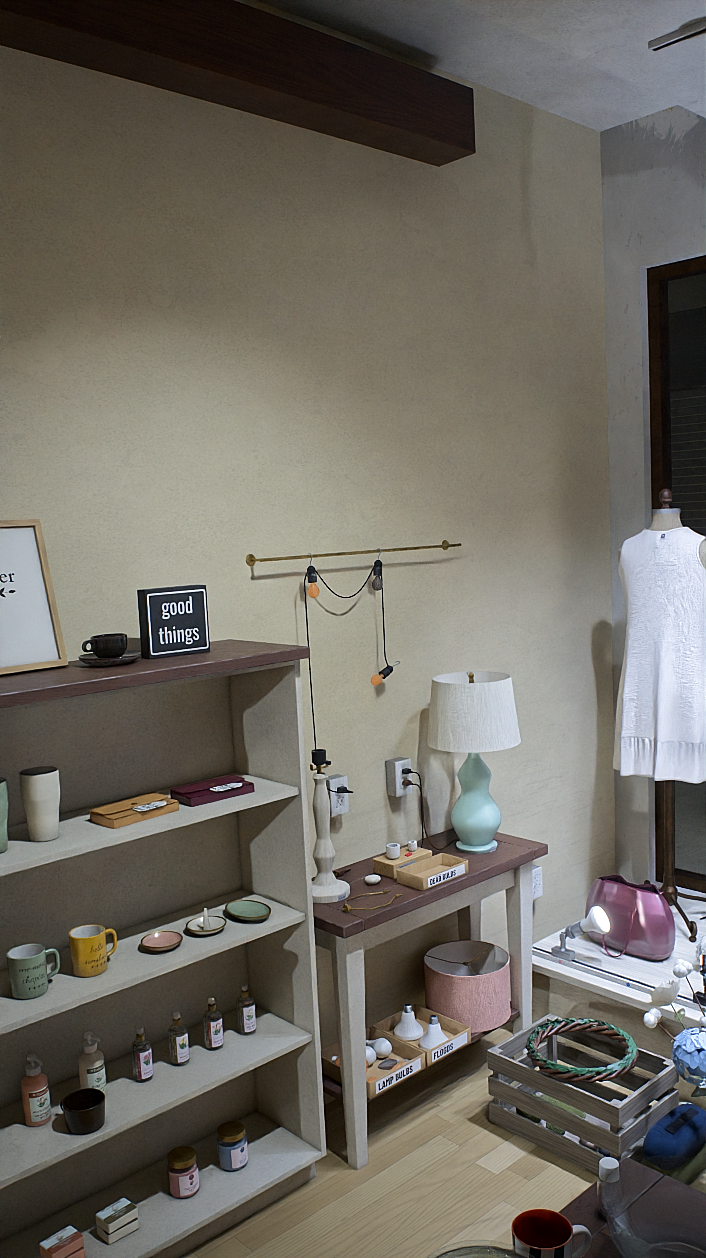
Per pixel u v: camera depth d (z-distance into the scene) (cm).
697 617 353.9
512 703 321.5
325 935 288.4
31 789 228.7
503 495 365.5
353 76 286.4
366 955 331.3
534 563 379.7
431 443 339.0
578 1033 317.0
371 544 323.0
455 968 350.5
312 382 303.2
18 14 220.0
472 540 355.5
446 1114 313.8
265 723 276.7
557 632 391.7
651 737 363.6
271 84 267.4
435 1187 279.0
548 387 380.0
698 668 354.7
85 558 256.5
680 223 374.5
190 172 270.7
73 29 228.9
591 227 393.4
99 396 256.6
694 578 351.6
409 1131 305.9
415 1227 263.1
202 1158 279.4
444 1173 284.9
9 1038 247.6
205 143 273.3
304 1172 283.1
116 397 259.8
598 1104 276.4
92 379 255.0
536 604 381.9
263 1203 273.5
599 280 398.6
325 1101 322.5
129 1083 255.9
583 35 258.2
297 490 301.6
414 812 343.0
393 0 285.3
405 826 340.4
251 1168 274.1
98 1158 266.0
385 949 337.2
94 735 259.3
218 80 260.1
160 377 268.2
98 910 262.6
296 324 297.9
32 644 238.8
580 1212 155.7
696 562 350.5
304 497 303.5
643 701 363.9
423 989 351.0
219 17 255.2
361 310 314.8
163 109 264.0
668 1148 265.6
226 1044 273.6
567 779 401.4
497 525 364.2
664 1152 265.4
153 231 264.2
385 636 329.3
